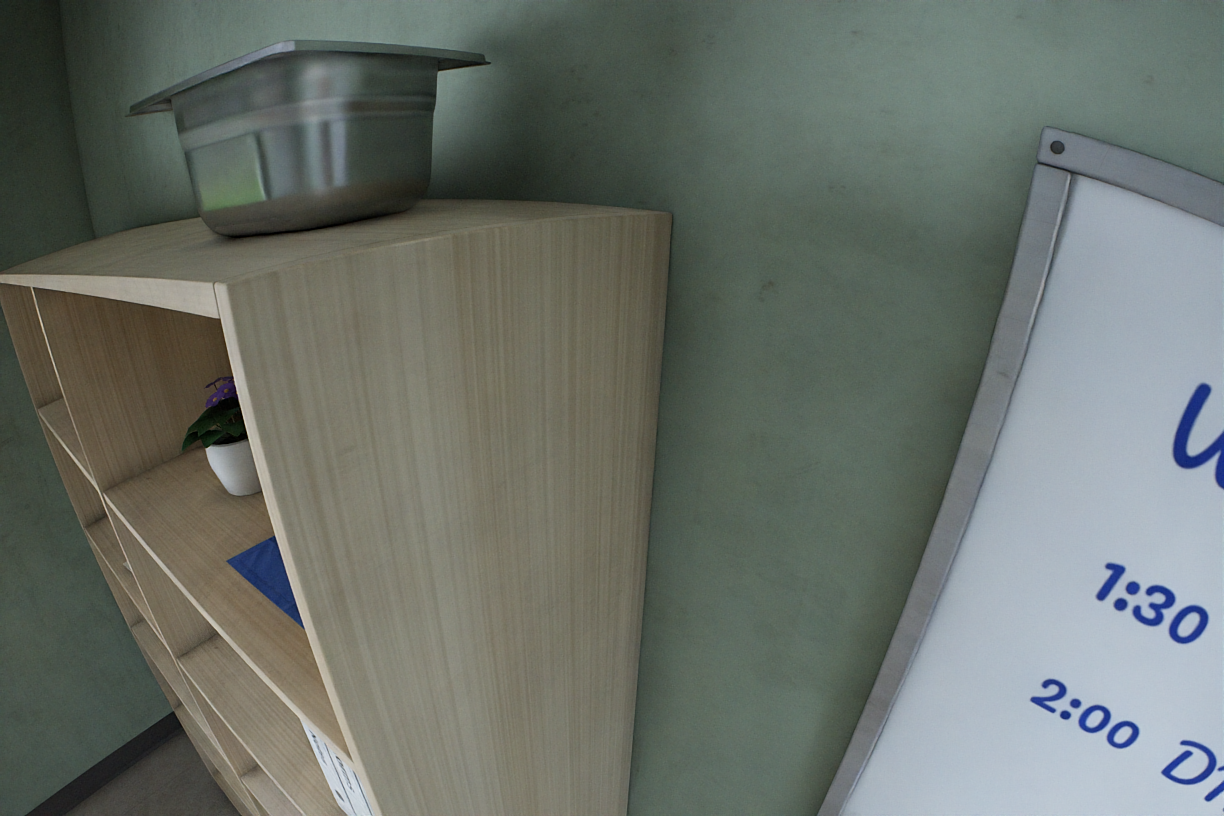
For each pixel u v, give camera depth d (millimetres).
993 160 280
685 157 395
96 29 765
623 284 426
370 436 329
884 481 447
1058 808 467
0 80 825
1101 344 293
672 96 370
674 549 618
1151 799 404
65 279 425
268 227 369
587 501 520
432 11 420
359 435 323
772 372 457
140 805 2044
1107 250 262
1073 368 311
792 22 293
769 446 494
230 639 574
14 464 1406
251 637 574
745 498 535
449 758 527
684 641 676
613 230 391
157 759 2204
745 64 328
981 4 226
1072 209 262
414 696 458
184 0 579
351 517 345
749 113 349
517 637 529
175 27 625
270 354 260
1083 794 445
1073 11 199
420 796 517
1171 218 228
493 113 459
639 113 392
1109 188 242
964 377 369
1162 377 278
